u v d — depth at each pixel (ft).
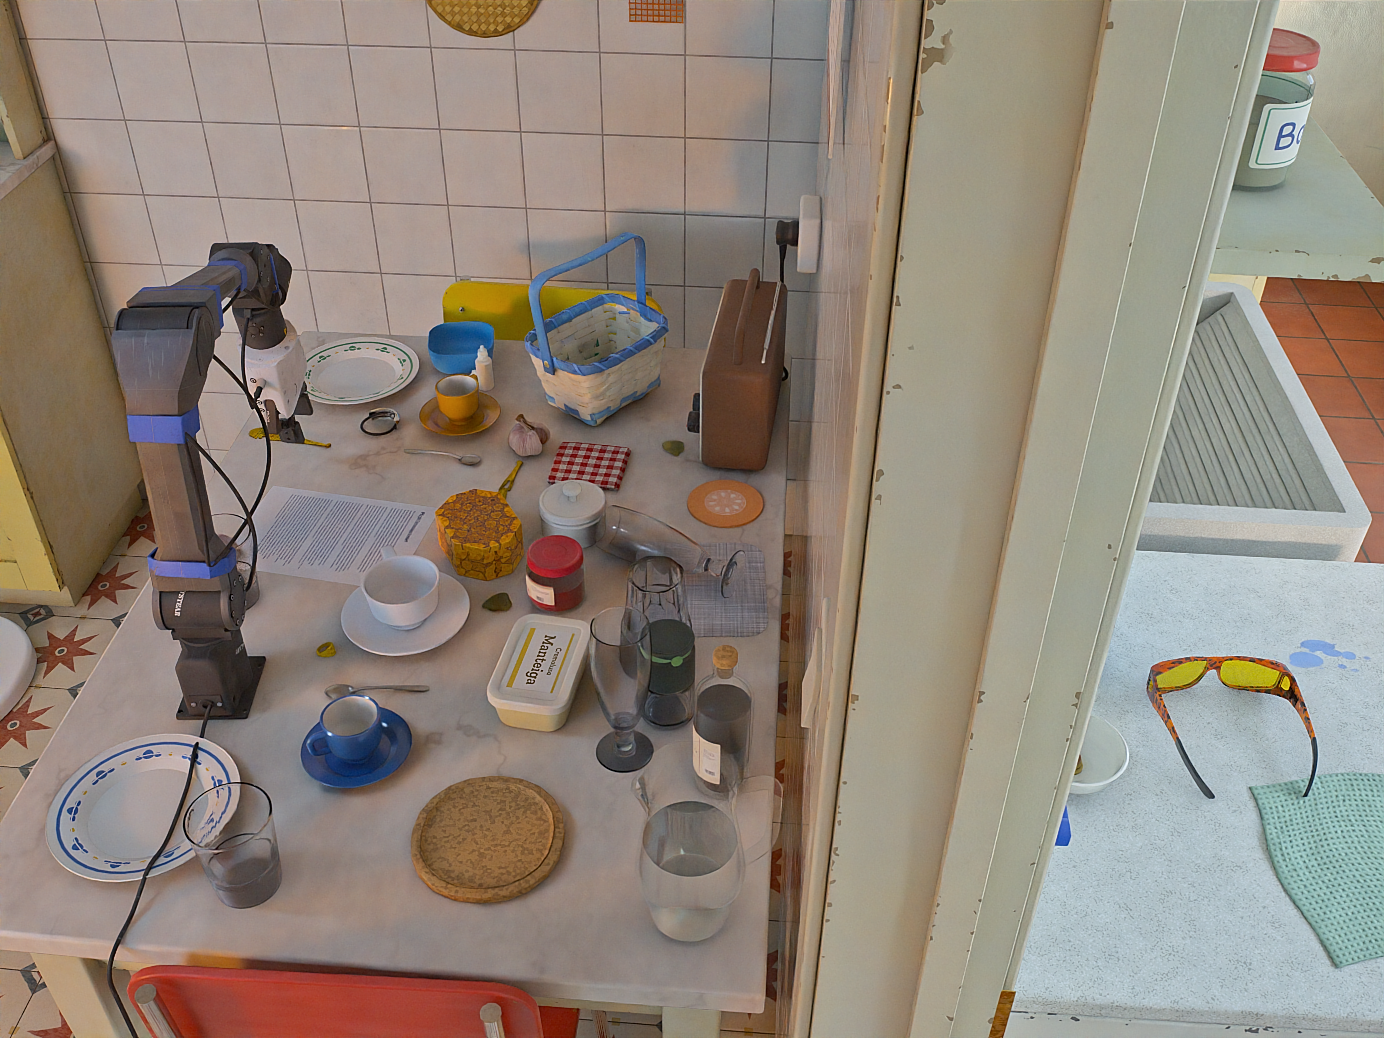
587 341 6.432
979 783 2.394
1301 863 3.868
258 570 5.356
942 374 1.923
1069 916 3.727
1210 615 4.742
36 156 7.923
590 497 5.500
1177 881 3.823
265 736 4.641
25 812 4.357
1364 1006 3.497
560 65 7.605
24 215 7.902
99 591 9.011
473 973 3.904
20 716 8.077
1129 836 3.953
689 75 7.583
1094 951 3.636
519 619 4.893
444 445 6.071
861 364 1.964
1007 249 1.796
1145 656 4.572
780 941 6.466
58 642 8.606
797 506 8.254
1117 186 1.691
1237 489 5.785
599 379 5.972
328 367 6.574
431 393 6.420
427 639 4.983
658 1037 6.430
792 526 9.517
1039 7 1.599
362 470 5.911
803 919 2.919
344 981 3.710
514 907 4.088
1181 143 1.687
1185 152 1.693
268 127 7.973
